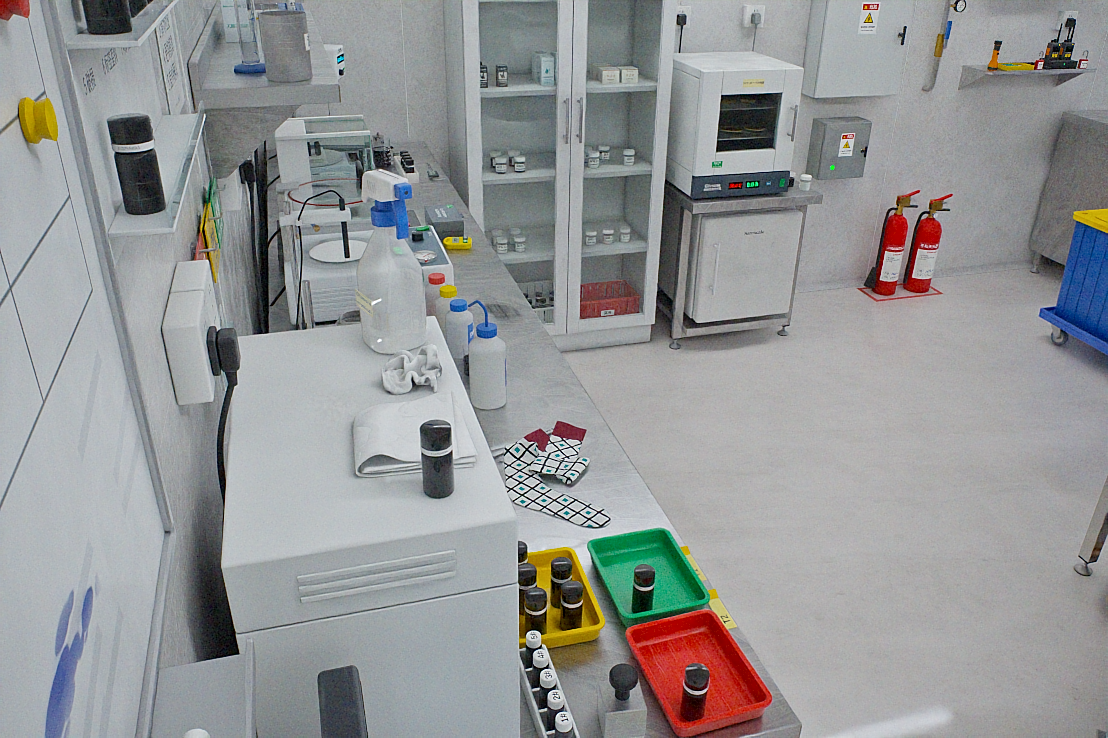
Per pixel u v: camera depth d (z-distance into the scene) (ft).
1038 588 8.342
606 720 3.370
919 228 14.279
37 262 1.440
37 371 1.373
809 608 8.076
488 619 2.826
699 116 10.979
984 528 9.146
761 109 11.980
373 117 11.532
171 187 2.399
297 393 3.308
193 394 2.839
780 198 11.731
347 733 2.280
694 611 3.948
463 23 10.065
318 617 2.630
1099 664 7.497
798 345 12.873
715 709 3.573
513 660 2.941
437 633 2.792
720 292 12.174
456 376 3.445
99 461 1.677
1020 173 14.944
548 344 6.505
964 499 9.592
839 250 14.598
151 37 3.248
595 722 3.524
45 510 1.329
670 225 12.762
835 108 13.384
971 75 13.525
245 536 2.567
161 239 2.943
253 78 4.682
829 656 7.560
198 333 2.755
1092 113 14.349
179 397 2.830
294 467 2.881
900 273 15.171
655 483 9.779
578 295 12.083
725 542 8.896
